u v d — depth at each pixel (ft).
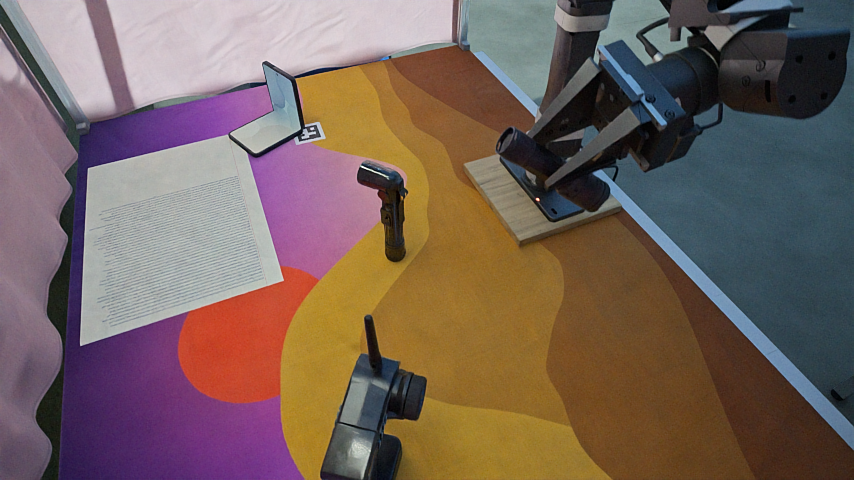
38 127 2.833
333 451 1.498
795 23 10.184
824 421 2.050
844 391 4.627
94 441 1.971
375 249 2.661
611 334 2.326
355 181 3.020
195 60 3.431
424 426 2.031
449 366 2.211
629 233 2.755
